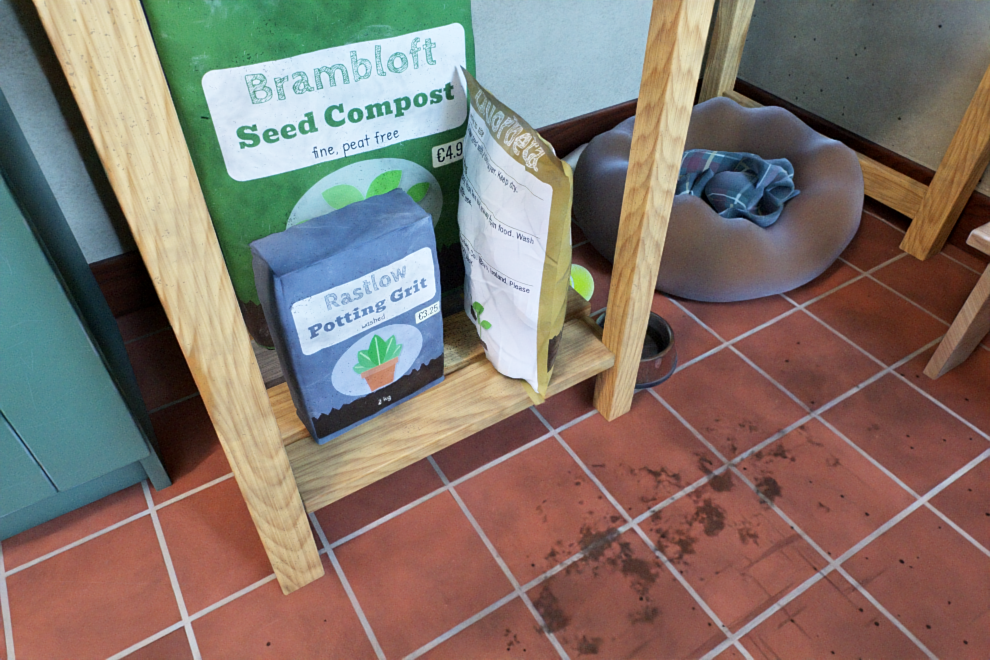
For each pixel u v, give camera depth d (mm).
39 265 585
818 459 862
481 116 693
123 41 361
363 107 685
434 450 741
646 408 921
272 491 626
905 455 866
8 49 803
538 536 785
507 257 683
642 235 706
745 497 822
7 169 563
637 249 719
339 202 734
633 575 751
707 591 738
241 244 717
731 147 1225
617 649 694
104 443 724
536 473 846
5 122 697
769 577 750
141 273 1027
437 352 753
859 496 823
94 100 370
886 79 1189
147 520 801
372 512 807
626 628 710
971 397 935
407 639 702
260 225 708
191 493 827
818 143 1130
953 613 722
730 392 942
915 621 716
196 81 604
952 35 1080
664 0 570
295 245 601
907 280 1114
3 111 723
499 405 767
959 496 824
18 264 576
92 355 658
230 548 775
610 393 872
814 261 1047
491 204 673
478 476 843
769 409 920
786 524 796
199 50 588
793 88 1346
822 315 1054
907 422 904
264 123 645
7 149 619
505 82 1192
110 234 986
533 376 772
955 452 870
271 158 669
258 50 605
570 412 916
